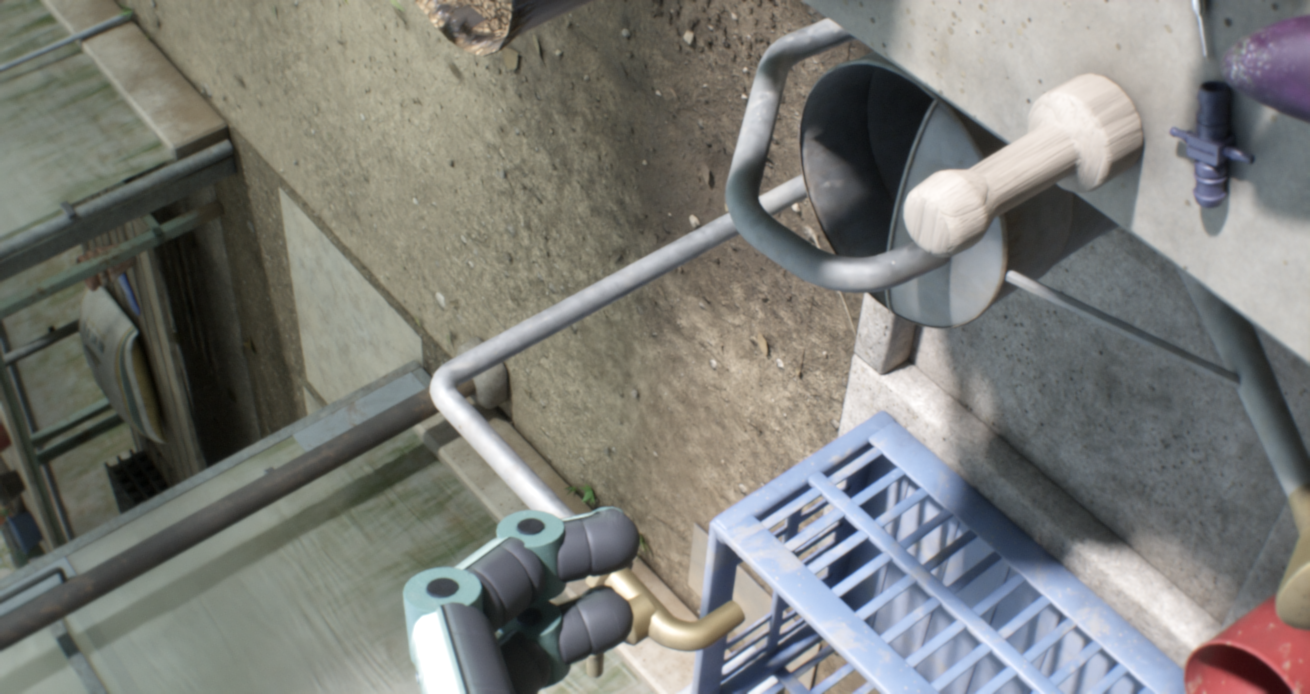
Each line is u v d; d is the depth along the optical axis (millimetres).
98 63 4334
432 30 3007
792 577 1407
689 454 2919
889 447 1517
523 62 2780
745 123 1098
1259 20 653
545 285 3091
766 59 1147
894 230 1044
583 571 296
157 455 5576
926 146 998
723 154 2426
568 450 3329
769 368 2577
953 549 1436
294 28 3545
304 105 3693
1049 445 1441
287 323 4469
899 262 1004
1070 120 722
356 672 3054
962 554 1540
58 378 5578
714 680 1644
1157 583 1378
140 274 4628
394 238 3593
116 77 4281
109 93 4279
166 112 4181
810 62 2162
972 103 818
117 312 4932
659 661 3080
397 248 3605
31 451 4527
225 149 4150
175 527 3082
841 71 1078
